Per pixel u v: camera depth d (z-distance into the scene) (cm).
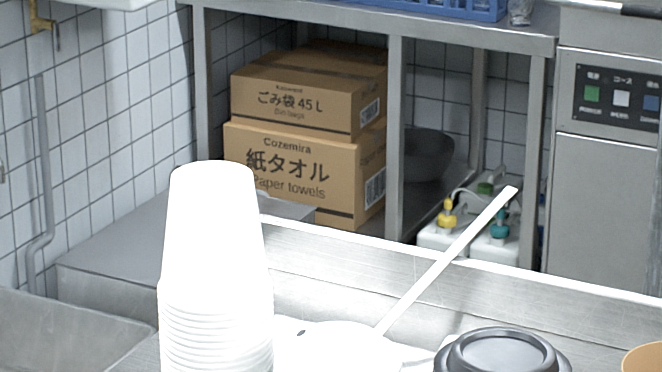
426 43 423.2
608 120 330.8
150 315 322.6
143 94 367.8
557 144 339.2
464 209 385.6
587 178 338.8
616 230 340.2
